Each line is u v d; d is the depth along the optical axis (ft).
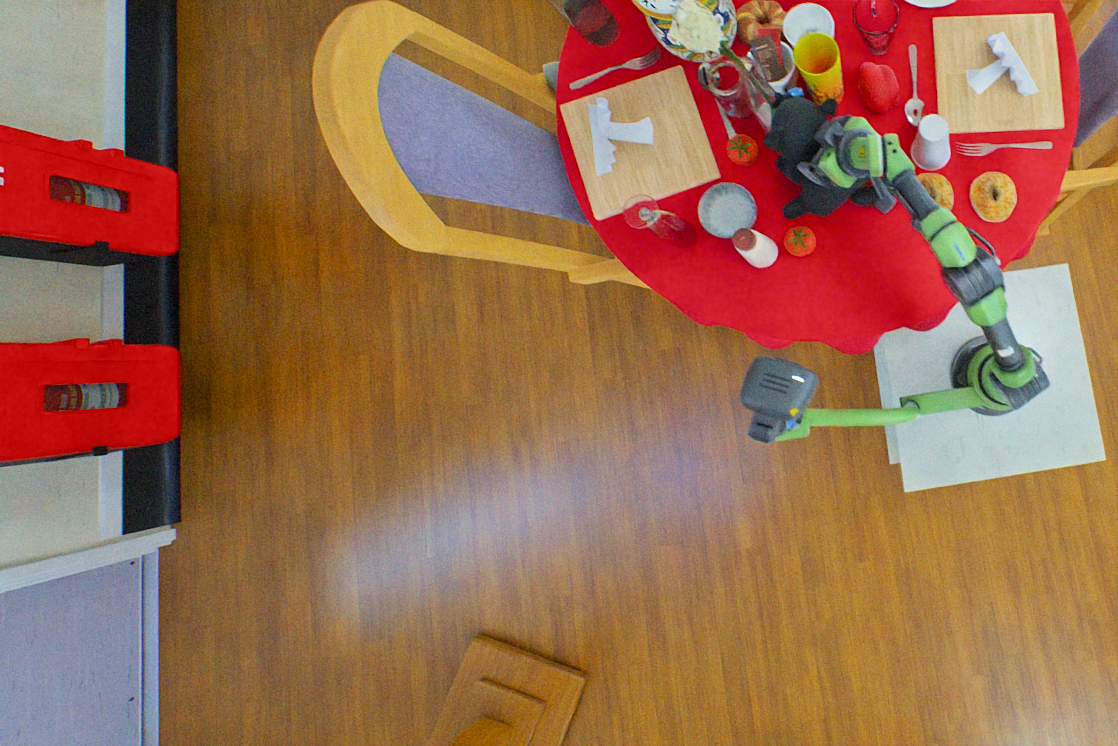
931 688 4.956
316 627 4.935
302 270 5.393
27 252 4.360
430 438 5.188
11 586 4.187
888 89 2.919
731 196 2.988
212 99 5.628
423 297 5.377
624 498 5.142
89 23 5.137
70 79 4.941
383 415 5.210
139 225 4.741
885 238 3.008
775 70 3.027
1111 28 3.381
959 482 3.417
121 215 4.640
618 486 5.156
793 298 2.951
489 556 5.047
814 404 5.298
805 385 1.991
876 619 5.031
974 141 3.098
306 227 5.455
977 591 5.081
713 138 3.072
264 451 5.143
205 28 5.737
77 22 5.057
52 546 4.342
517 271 5.431
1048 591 5.093
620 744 4.845
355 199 5.505
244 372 5.243
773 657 4.969
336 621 4.945
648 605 5.012
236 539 5.029
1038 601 5.079
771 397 1.932
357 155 2.320
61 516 4.415
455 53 2.966
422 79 2.674
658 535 5.101
